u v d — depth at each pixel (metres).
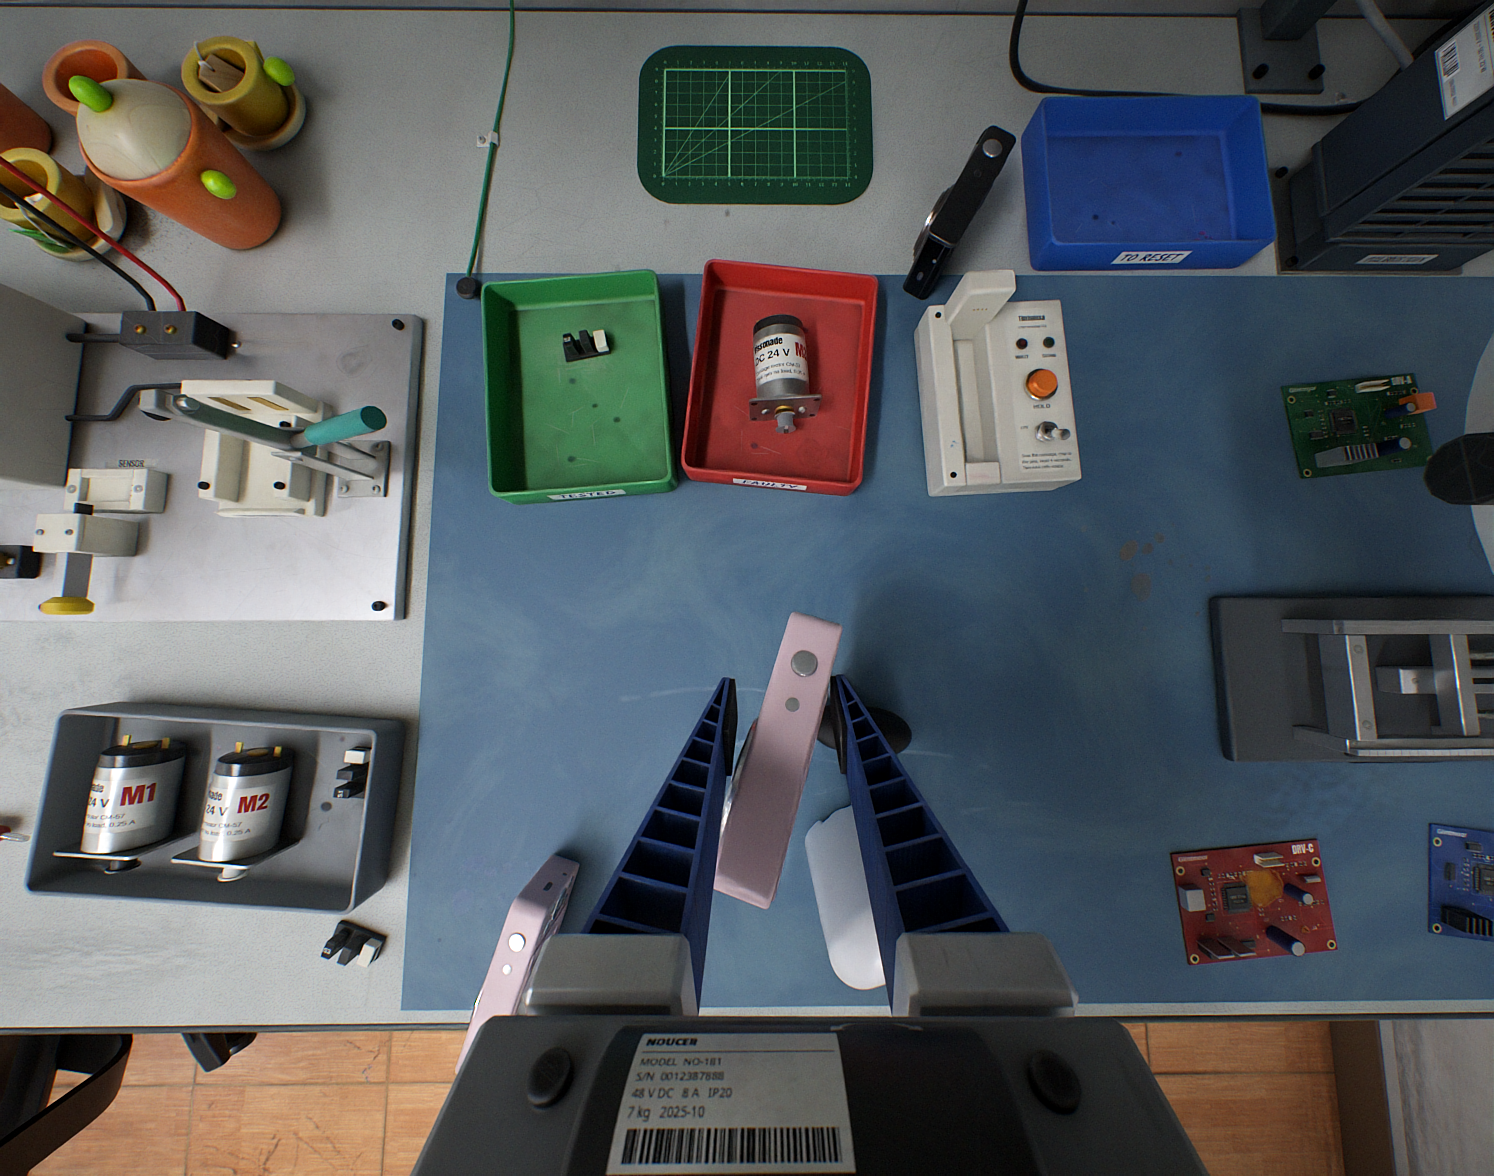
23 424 0.325
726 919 0.330
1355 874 0.337
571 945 0.093
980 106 0.392
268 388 0.313
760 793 0.161
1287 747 0.332
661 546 0.354
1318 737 0.317
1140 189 0.382
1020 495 0.360
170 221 0.376
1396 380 0.369
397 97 0.388
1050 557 0.356
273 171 0.381
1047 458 0.325
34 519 0.344
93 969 0.326
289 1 0.420
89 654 0.345
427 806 0.335
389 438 0.352
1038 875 0.335
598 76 0.391
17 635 0.346
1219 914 0.332
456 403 0.363
